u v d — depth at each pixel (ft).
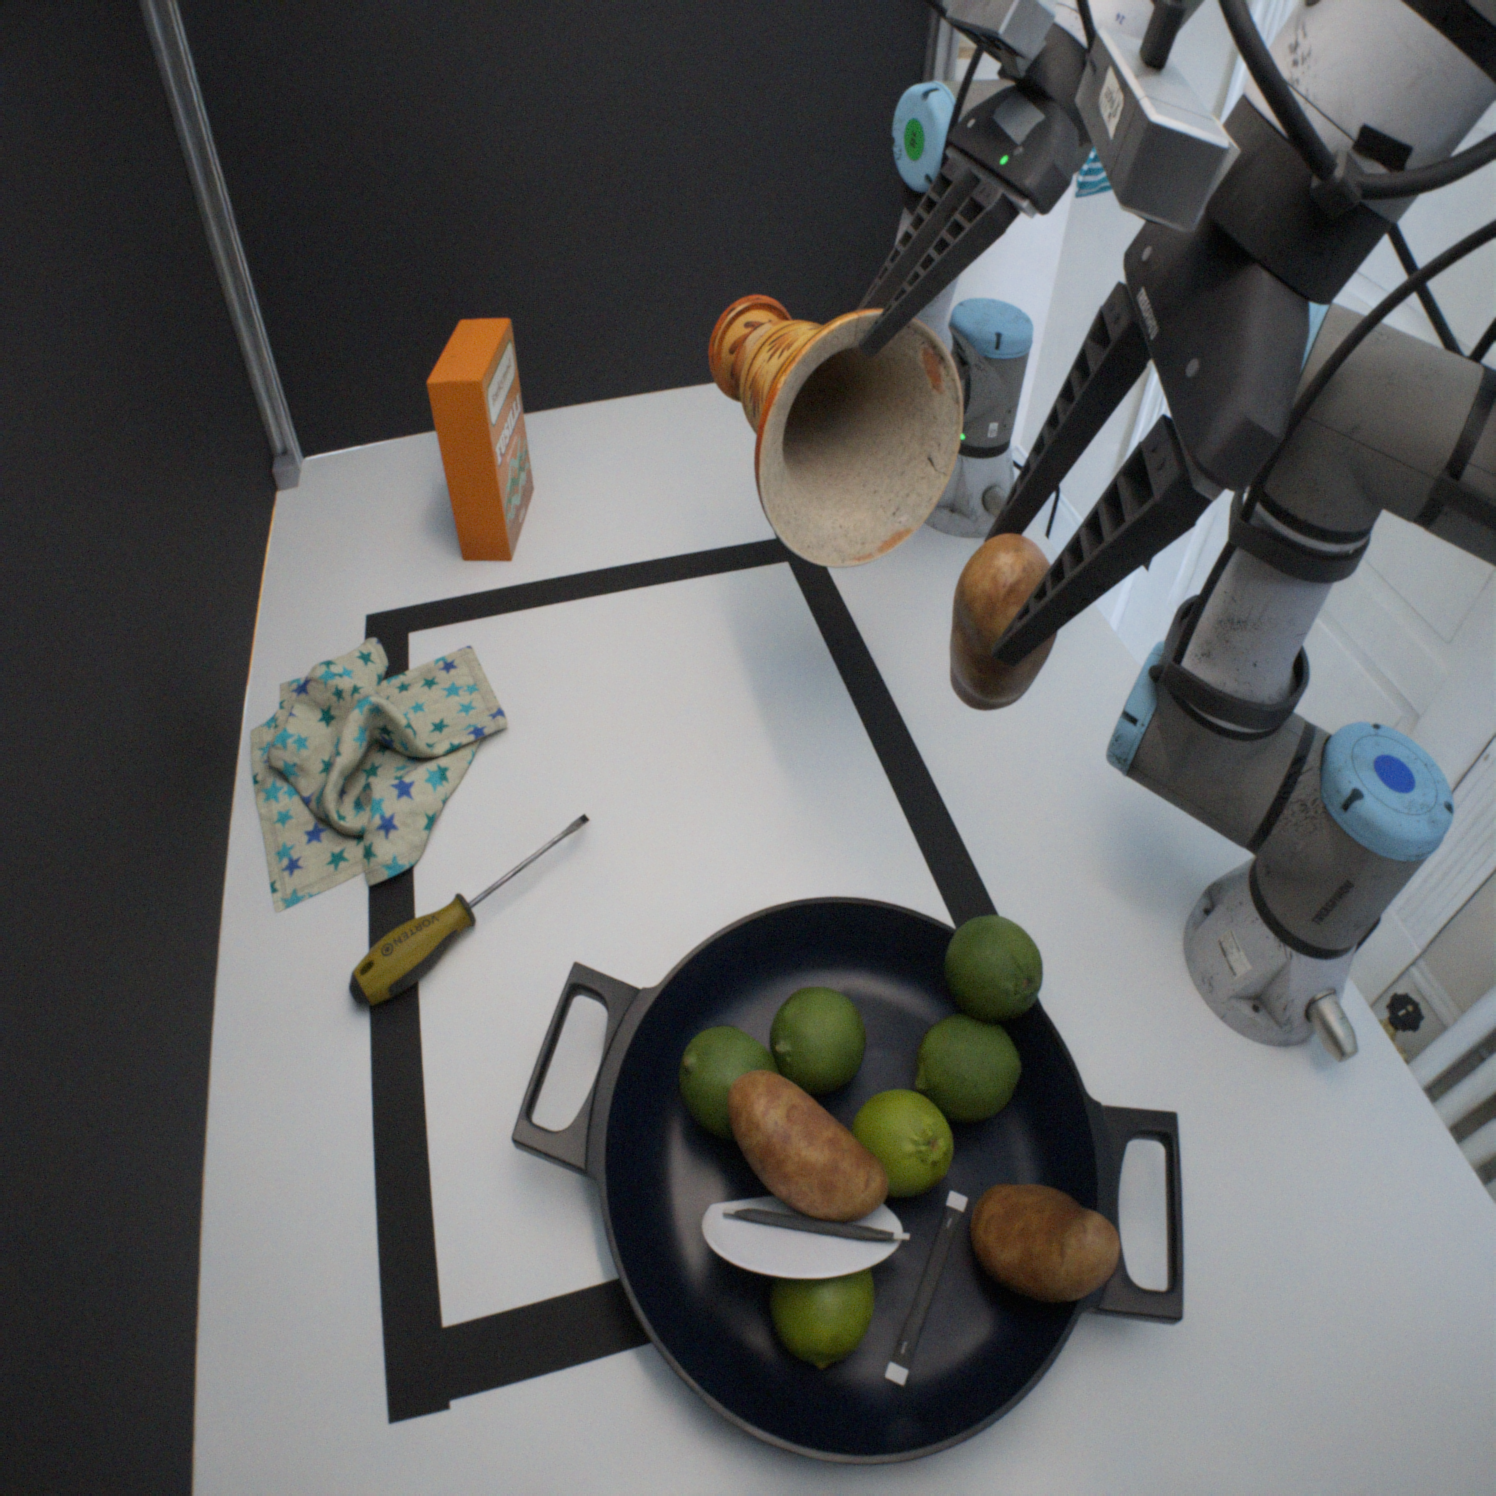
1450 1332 1.623
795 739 2.631
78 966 1.472
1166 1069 2.013
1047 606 1.116
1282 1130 1.913
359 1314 1.647
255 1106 1.899
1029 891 2.321
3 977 1.244
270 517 3.247
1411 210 3.890
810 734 2.645
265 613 2.935
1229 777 1.824
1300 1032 1.993
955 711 2.715
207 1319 1.612
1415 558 4.308
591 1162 1.712
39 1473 1.059
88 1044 1.453
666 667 2.803
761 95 3.169
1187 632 1.692
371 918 2.221
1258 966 1.974
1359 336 1.218
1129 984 2.153
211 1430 1.489
